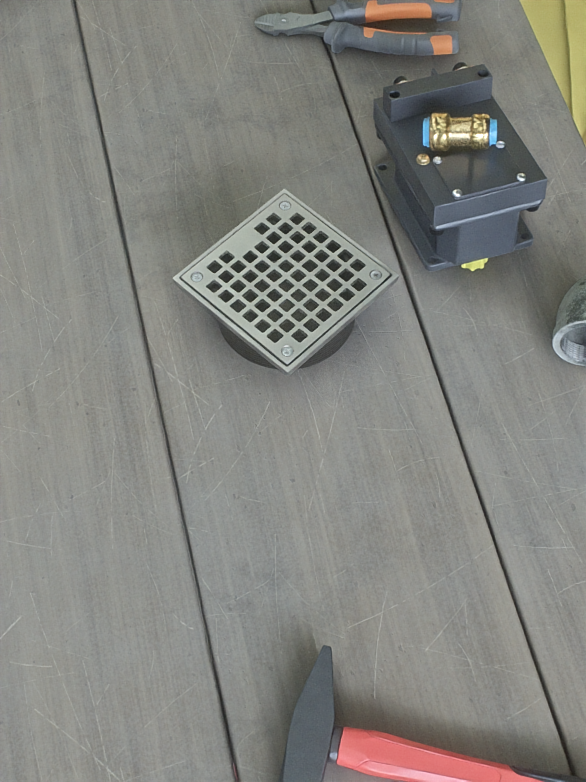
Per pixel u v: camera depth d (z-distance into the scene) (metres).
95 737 0.924
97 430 1.048
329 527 1.005
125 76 1.241
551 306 1.107
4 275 1.125
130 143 1.199
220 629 0.964
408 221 1.128
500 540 0.999
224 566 0.989
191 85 1.235
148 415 1.055
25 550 0.996
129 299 1.112
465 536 1.001
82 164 1.187
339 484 1.023
